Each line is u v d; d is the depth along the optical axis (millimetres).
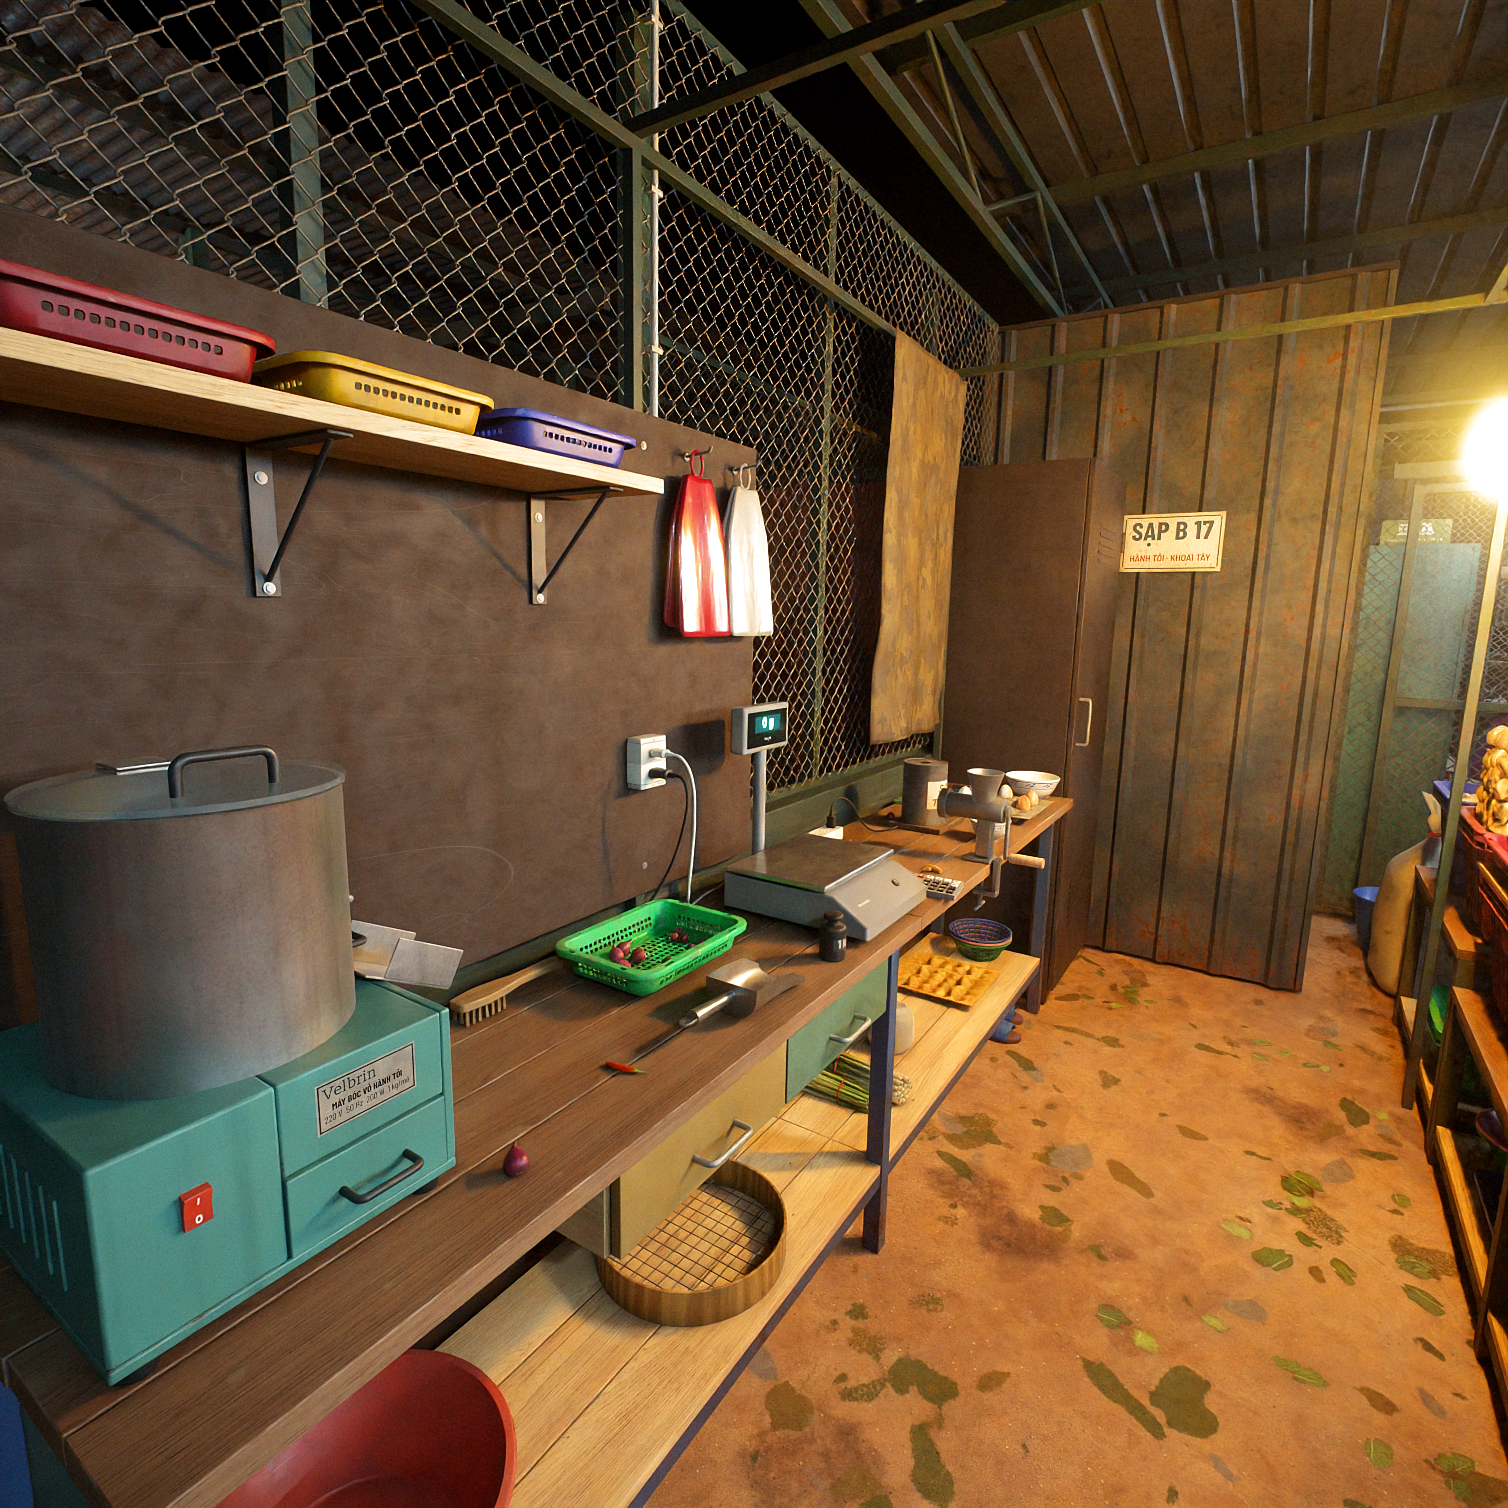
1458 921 2330
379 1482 1123
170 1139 641
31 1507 858
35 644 825
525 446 1116
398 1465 1135
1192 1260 1836
